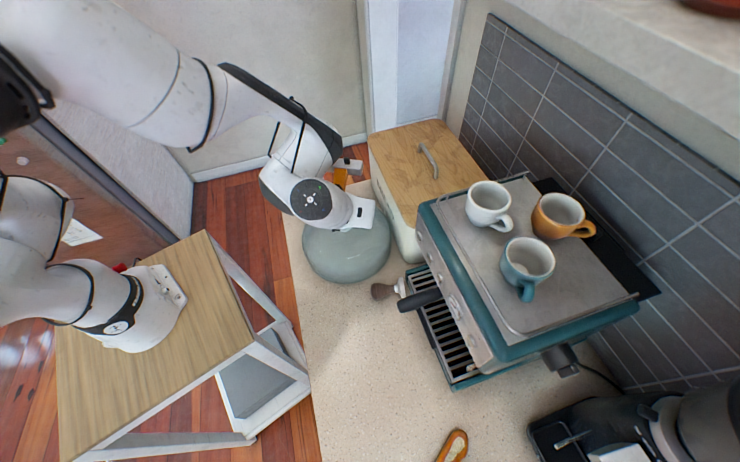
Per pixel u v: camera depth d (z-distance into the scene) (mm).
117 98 286
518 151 695
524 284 356
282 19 1633
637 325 521
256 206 2102
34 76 251
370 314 706
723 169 360
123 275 616
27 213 407
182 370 632
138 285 621
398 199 674
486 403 590
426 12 1837
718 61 191
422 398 600
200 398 1409
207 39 1599
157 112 312
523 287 377
